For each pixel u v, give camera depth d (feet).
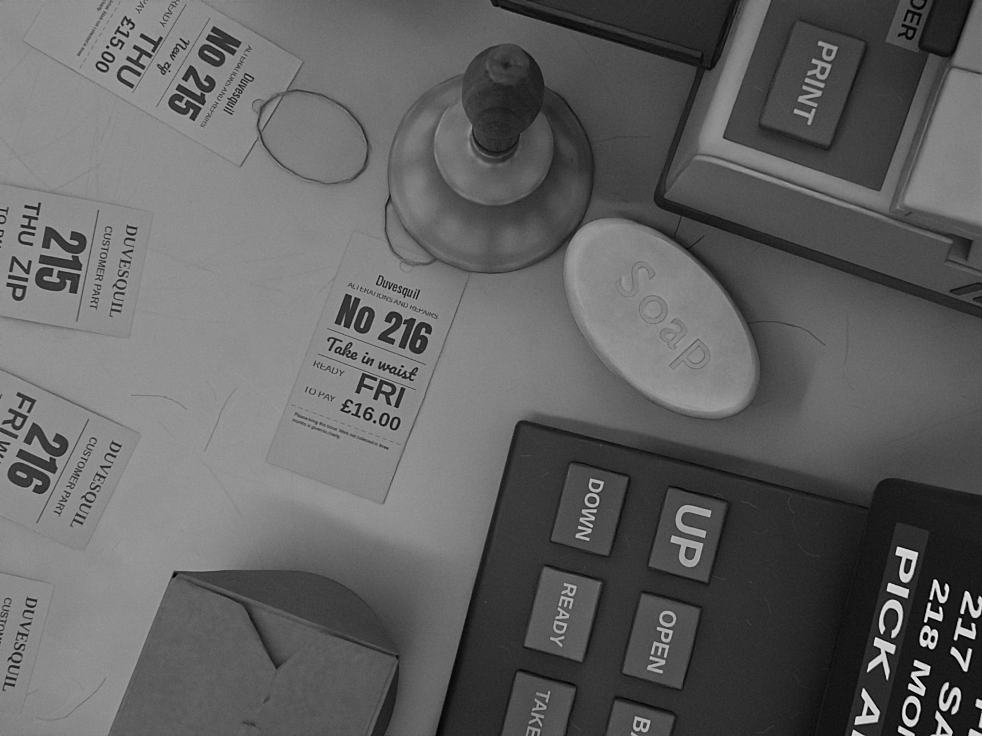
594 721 1.734
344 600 1.662
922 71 1.474
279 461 1.842
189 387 1.846
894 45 1.474
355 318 1.849
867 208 1.479
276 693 1.457
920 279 1.713
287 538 1.840
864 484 1.847
